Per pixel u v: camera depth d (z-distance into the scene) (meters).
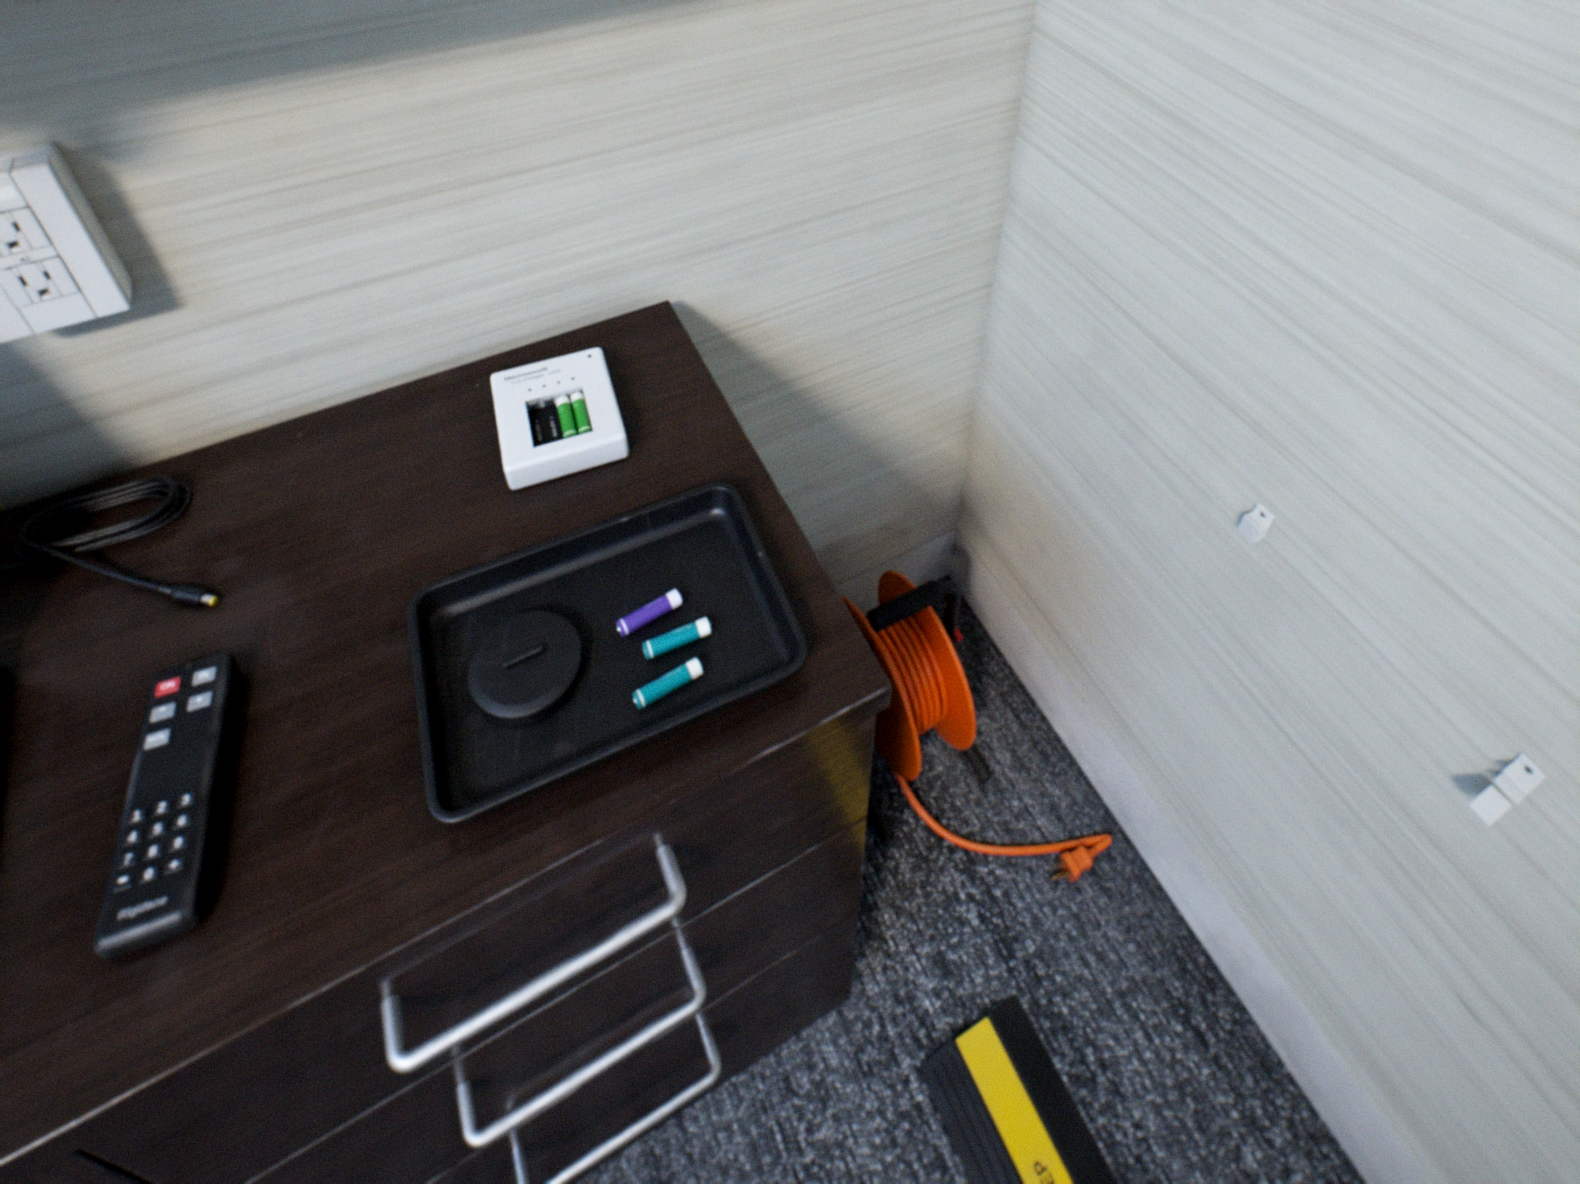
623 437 0.717
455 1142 0.688
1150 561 1.012
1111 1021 1.048
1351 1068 0.939
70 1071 0.441
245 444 0.737
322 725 0.567
